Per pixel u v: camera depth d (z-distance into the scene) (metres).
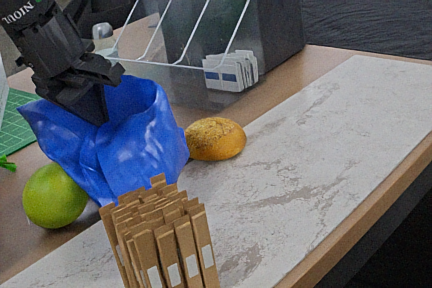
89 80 0.608
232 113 0.858
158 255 0.490
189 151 0.736
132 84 0.679
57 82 0.626
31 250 0.623
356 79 0.899
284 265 0.544
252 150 0.749
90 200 0.700
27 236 0.648
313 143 0.742
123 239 0.479
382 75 0.899
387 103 0.811
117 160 0.633
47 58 0.593
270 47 0.966
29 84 1.108
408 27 1.088
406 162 0.673
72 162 0.647
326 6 1.277
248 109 0.862
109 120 0.676
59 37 0.590
